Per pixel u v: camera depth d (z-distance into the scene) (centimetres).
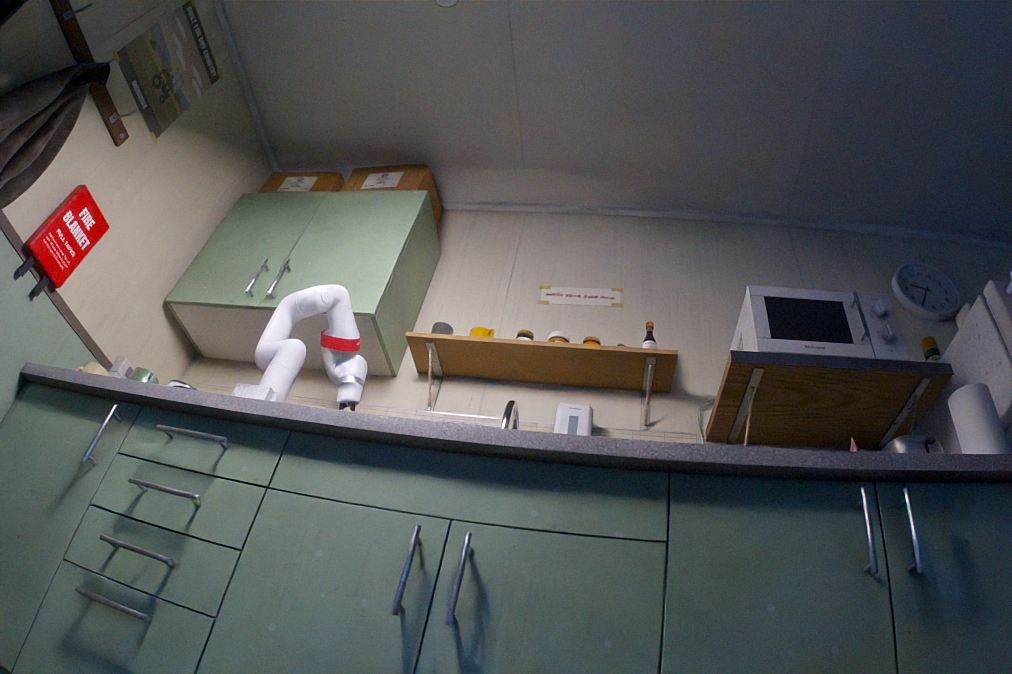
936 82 177.0
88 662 89.3
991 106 175.2
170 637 93.3
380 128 247.6
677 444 107.2
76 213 155.6
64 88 139.5
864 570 87.5
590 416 175.1
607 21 195.4
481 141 243.8
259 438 123.5
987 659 71.0
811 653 80.3
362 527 107.1
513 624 91.8
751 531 97.1
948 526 89.4
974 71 168.4
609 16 193.9
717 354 197.0
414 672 88.4
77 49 146.8
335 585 99.4
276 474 116.8
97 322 172.4
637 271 229.3
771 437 166.8
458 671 87.2
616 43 201.0
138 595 99.3
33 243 140.5
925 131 192.5
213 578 101.5
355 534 106.2
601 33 199.3
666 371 180.8
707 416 180.9
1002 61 161.2
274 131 257.4
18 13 123.9
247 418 125.6
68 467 122.0
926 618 79.2
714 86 204.5
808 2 171.8
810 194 227.9
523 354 187.8
